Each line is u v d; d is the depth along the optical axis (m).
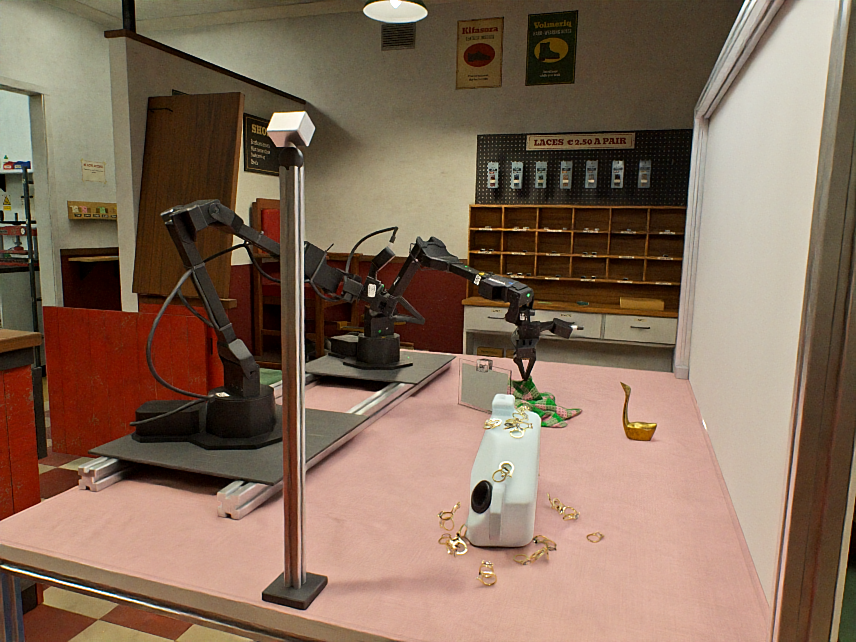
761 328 0.915
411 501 1.033
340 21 4.195
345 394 1.676
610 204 3.762
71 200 4.386
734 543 0.916
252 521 0.952
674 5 3.549
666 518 0.991
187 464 1.051
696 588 0.798
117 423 3.058
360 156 4.274
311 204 4.440
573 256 3.747
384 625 0.711
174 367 2.917
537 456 0.913
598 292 3.861
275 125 0.682
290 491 0.748
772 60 0.970
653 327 3.556
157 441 1.151
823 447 0.535
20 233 4.880
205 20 4.497
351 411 1.389
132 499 1.019
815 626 0.547
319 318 3.742
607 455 1.263
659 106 3.641
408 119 4.132
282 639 0.751
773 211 0.888
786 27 0.886
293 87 4.367
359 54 4.182
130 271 2.991
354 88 4.225
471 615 0.733
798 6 0.823
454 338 4.228
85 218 4.451
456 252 4.146
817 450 0.529
